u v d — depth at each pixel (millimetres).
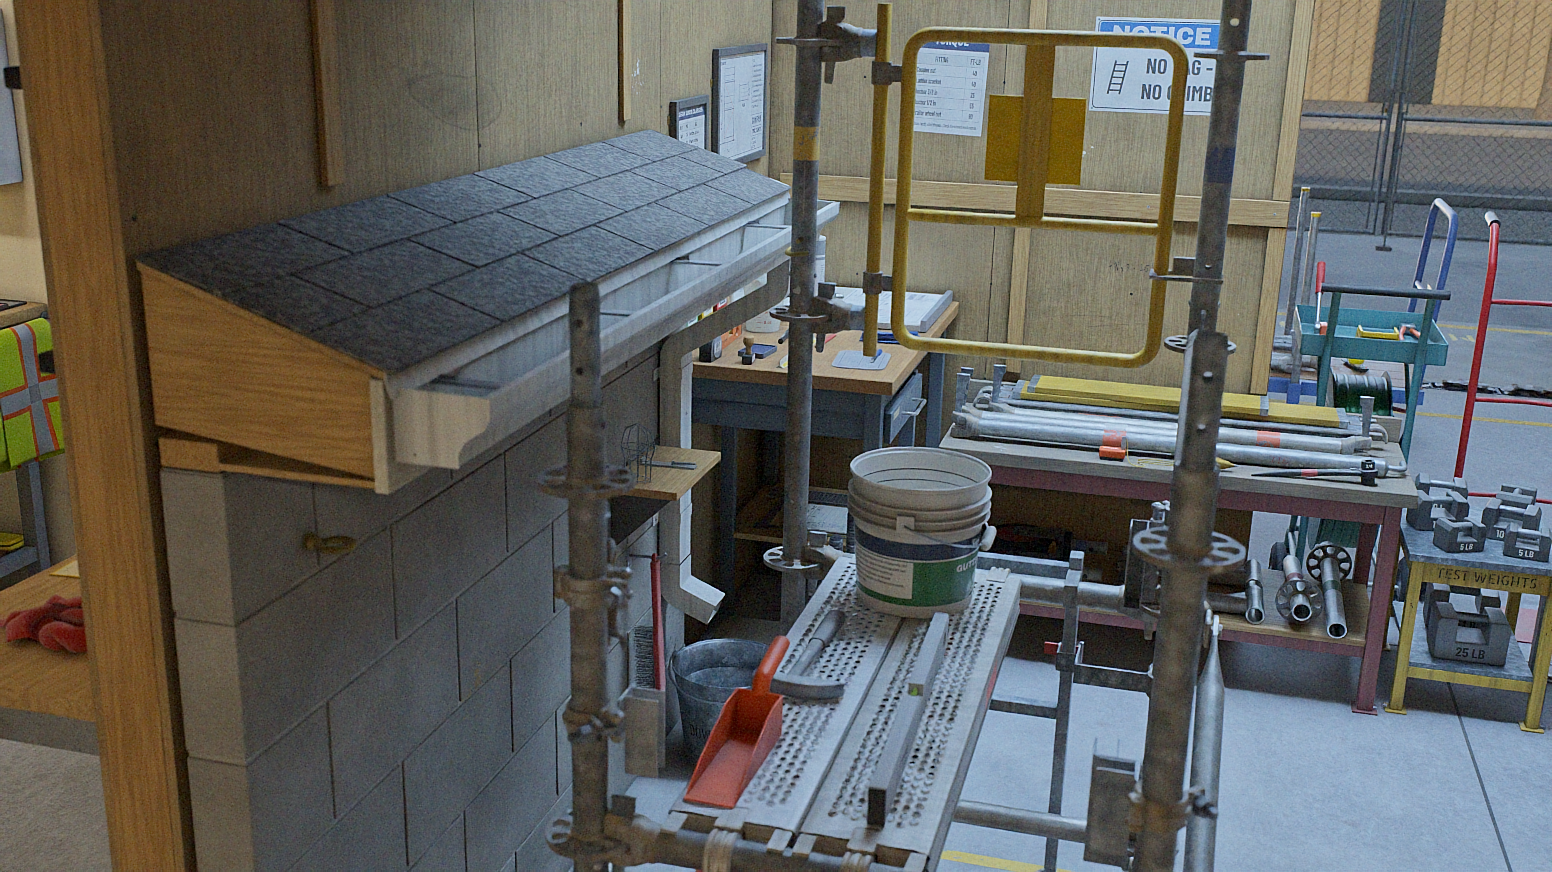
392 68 2434
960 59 4365
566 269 2392
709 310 3961
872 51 2716
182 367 1903
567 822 2081
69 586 2509
